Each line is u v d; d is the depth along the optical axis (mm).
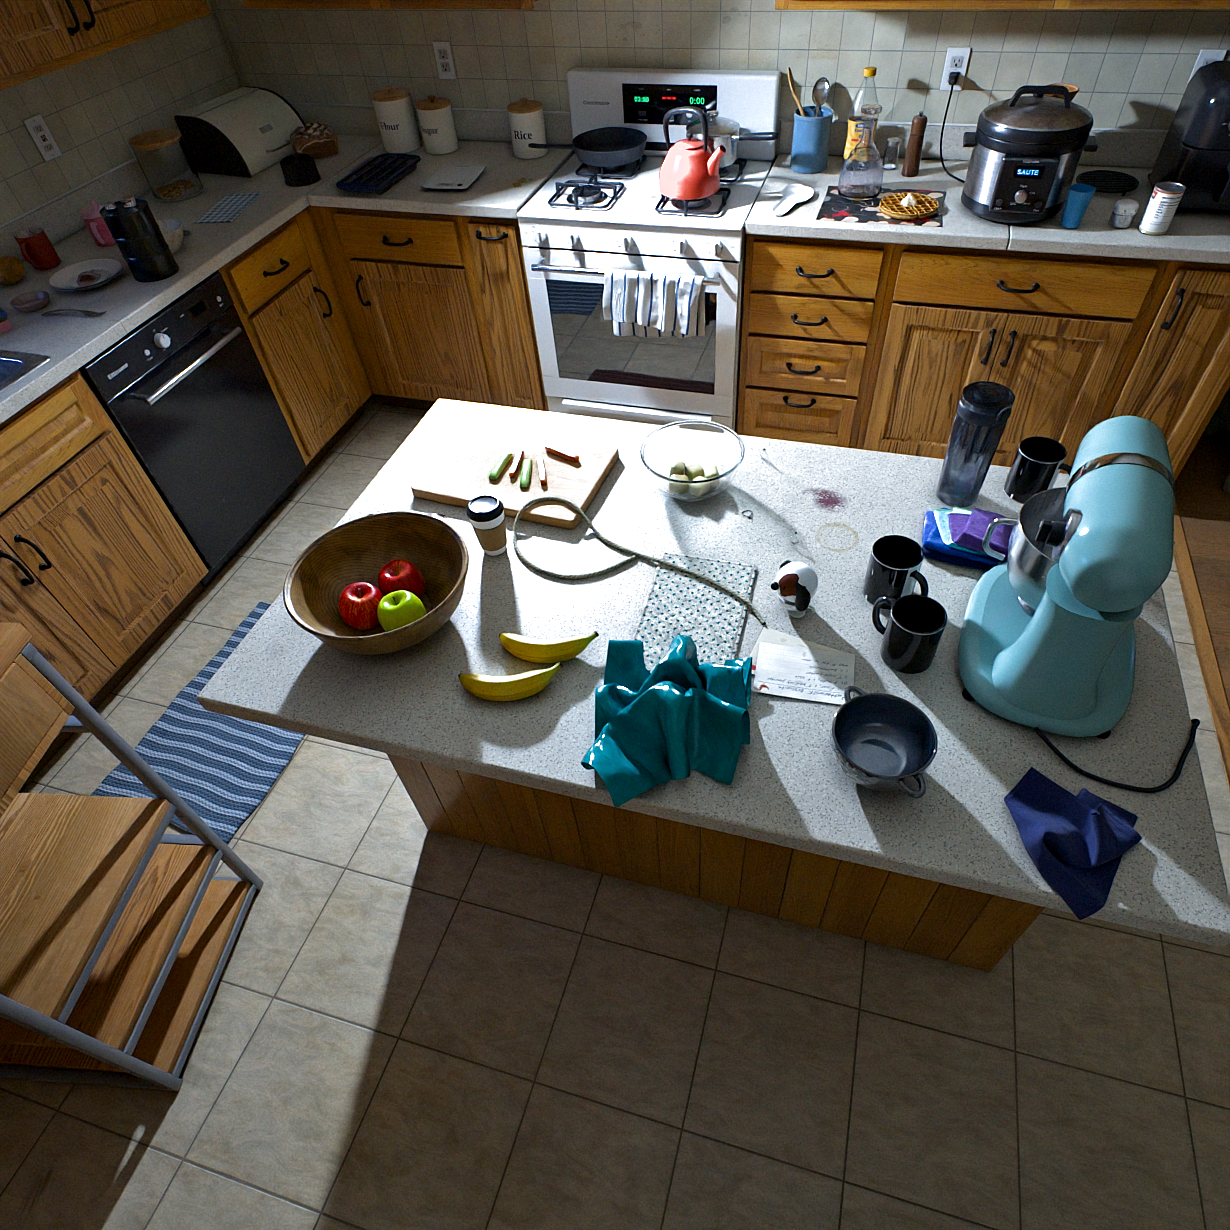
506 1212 1517
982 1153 1547
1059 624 1004
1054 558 981
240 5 2932
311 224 2838
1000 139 2158
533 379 3061
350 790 2172
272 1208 1538
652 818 1668
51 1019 1347
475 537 1472
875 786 1028
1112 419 1067
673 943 1851
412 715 1200
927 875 1015
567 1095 1647
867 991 1759
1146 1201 1484
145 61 2738
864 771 1013
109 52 2611
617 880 1962
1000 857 1004
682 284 2508
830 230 2354
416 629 1194
